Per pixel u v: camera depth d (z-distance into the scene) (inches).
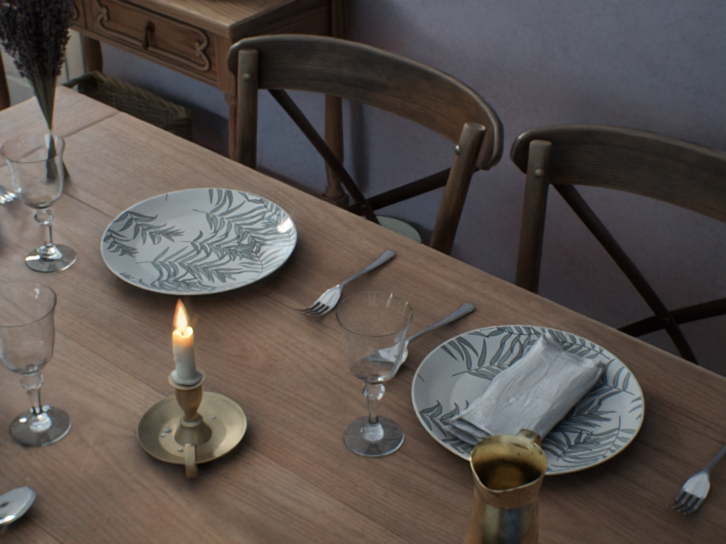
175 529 52.94
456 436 56.71
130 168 77.86
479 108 75.80
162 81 126.73
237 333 64.11
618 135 72.58
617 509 53.98
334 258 69.73
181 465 56.13
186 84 124.45
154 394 60.14
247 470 55.88
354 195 84.72
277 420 58.64
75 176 77.04
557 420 57.43
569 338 62.42
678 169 71.41
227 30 93.08
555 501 54.36
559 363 60.48
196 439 57.01
